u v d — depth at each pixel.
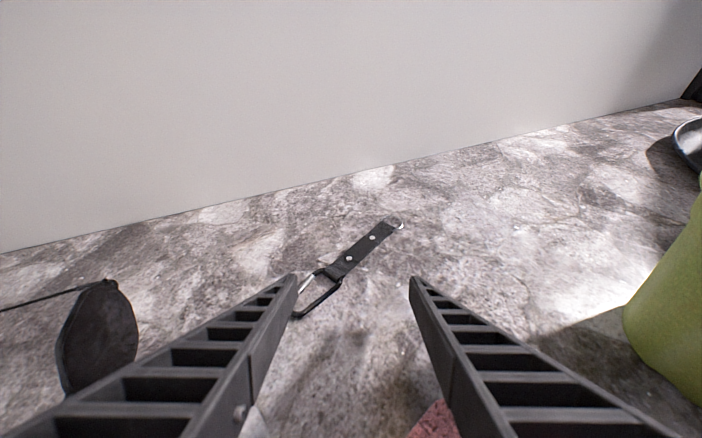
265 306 0.100
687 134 0.279
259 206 0.236
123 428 0.055
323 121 0.227
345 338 0.141
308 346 0.139
